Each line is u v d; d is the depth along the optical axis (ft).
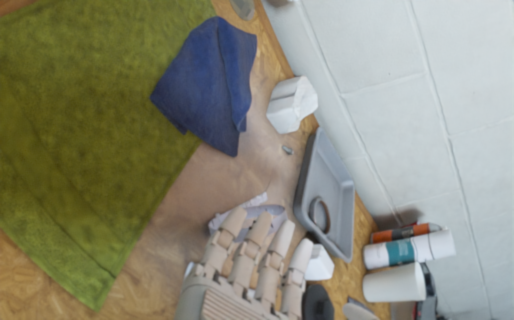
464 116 2.172
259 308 0.358
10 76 0.300
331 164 1.955
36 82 0.372
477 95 2.112
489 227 2.720
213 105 0.996
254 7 1.650
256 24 1.613
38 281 0.172
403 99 2.107
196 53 0.975
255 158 1.198
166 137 0.750
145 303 0.395
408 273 1.655
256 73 1.459
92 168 0.459
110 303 0.303
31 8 0.387
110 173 0.506
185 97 0.868
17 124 0.290
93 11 0.595
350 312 0.450
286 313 0.416
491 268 3.112
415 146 2.262
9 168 0.233
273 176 1.279
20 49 0.341
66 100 0.448
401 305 1.944
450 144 2.274
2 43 0.291
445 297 3.425
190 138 0.852
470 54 1.997
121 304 0.329
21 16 0.355
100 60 0.588
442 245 1.802
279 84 1.630
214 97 1.009
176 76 0.841
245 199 1.019
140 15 0.782
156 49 0.822
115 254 0.401
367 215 2.360
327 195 1.749
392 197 2.478
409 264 1.777
